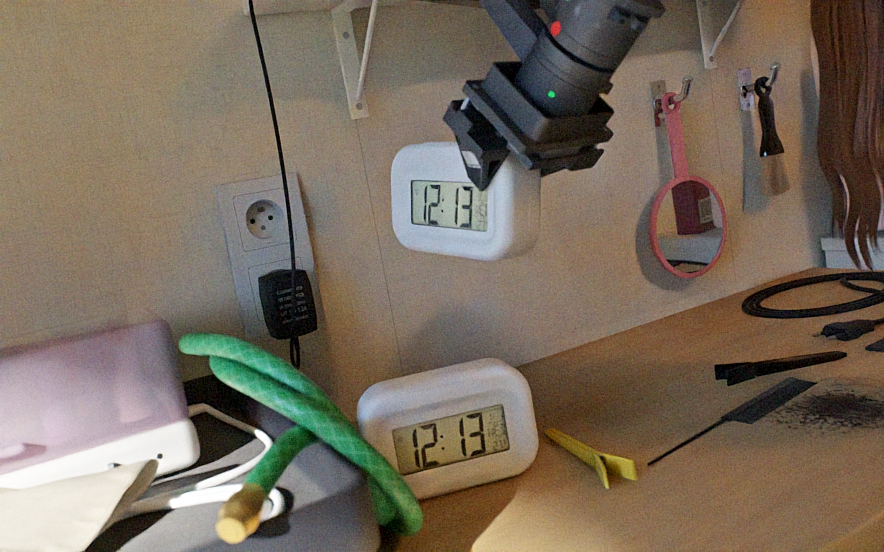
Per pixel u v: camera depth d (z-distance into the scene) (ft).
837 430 1.828
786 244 3.613
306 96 2.511
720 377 2.310
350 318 2.608
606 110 1.781
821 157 1.722
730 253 3.442
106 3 2.226
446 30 2.741
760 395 2.110
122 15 2.247
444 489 1.851
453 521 1.722
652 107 3.193
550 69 1.608
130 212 2.275
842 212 1.716
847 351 2.370
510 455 1.889
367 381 2.644
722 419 1.994
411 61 2.681
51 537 1.413
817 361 2.295
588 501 1.700
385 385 1.875
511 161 1.794
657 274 3.244
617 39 1.538
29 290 2.159
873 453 1.680
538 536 1.587
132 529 1.541
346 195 2.586
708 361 2.520
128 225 2.273
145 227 2.295
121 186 2.261
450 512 1.769
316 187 2.537
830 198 3.750
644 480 1.752
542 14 2.929
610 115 1.754
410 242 2.060
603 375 2.575
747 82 3.428
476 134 1.712
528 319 2.946
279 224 2.501
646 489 1.707
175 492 1.657
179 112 2.329
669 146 3.251
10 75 2.121
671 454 1.864
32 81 2.146
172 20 2.312
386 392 1.818
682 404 2.180
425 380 1.839
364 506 1.299
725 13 3.377
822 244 3.661
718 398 2.175
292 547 1.232
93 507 1.483
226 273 2.410
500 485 1.865
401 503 1.435
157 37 2.294
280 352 2.499
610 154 3.105
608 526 1.575
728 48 3.393
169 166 2.321
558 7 1.583
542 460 1.968
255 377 1.438
